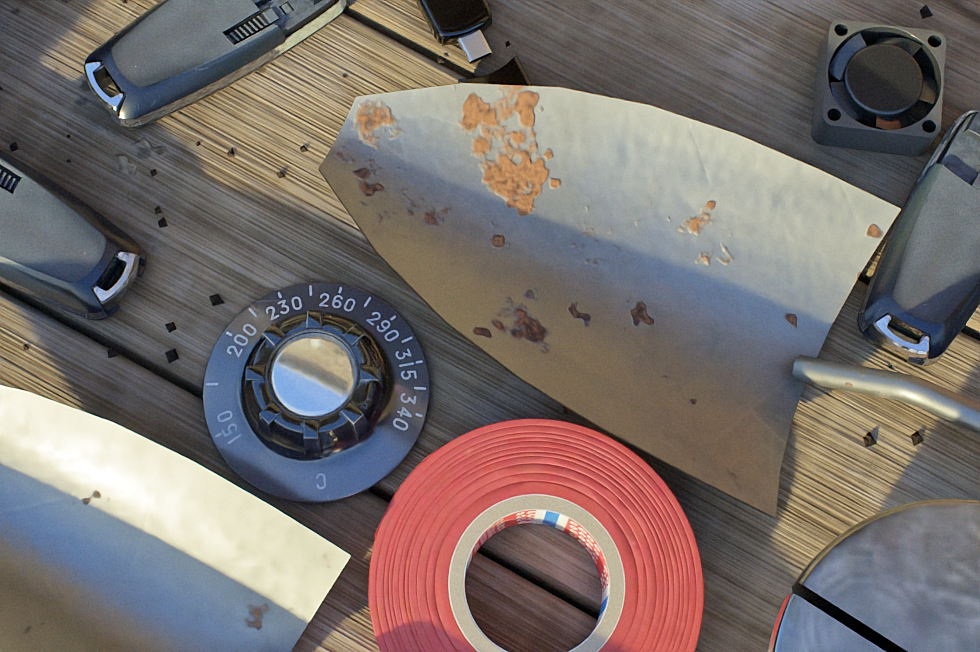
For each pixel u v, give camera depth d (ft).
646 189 1.462
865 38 1.560
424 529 1.355
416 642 1.327
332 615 1.393
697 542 1.426
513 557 1.417
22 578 1.347
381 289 1.486
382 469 1.423
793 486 1.445
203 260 1.488
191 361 1.458
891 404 1.473
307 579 1.351
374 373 1.396
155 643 1.354
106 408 1.441
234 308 1.475
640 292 1.462
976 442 1.465
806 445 1.457
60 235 1.443
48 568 1.356
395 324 1.465
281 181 1.515
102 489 1.361
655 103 1.557
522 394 1.461
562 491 1.370
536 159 1.460
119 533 1.368
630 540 1.360
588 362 1.409
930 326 1.452
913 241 1.475
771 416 1.445
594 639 1.333
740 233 1.466
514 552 1.416
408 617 1.333
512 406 1.457
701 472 1.357
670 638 1.336
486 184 1.458
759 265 1.470
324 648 1.384
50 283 1.433
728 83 1.566
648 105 1.441
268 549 1.348
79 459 1.357
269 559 1.352
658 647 1.334
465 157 1.458
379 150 1.451
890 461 1.456
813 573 0.949
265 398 1.387
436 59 1.579
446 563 1.347
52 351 1.455
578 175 1.462
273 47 1.526
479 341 1.370
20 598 1.335
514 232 1.455
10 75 1.536
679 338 1.454
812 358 1.443
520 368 1.367
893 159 1.548
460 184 1.456
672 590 1.349
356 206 1.415
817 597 0.952
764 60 1.575
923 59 1.553
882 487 1.448
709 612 1.407
